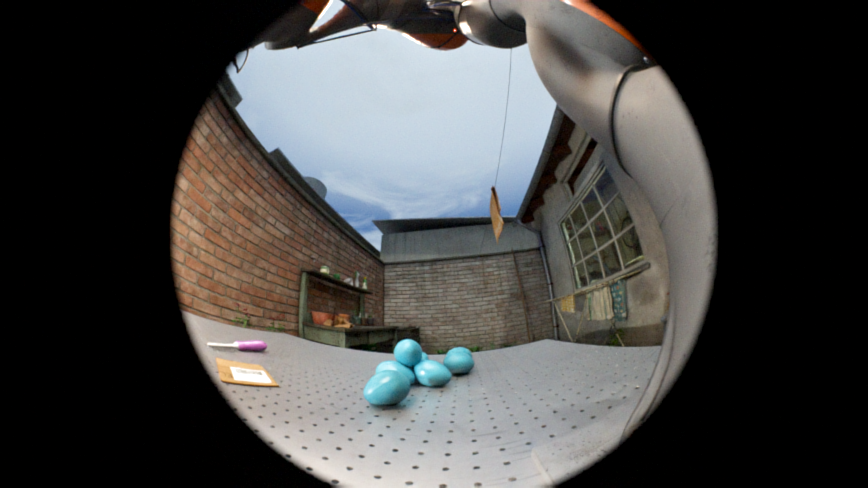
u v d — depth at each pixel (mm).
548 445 64
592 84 87
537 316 2886
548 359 360
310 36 142
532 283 3140
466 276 3327
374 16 163
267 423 51
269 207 1073
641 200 956
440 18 195
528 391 214
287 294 1181
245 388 83
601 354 249
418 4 167
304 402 139
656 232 808
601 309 1120
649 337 721
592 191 3588
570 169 2125
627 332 1040
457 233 5023
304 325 1217
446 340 2901
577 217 3555
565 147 1946
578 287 2233
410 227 5482
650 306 810
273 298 1008
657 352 110
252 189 873
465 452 90
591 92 91
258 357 224
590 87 90
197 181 334
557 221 2642
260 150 885
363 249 2799
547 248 3087
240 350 194
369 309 2680
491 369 387
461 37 297
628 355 173
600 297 1159
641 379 85
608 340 1310
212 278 467
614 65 62
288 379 194
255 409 59
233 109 462
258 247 940
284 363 268
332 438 84
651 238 871
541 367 317
